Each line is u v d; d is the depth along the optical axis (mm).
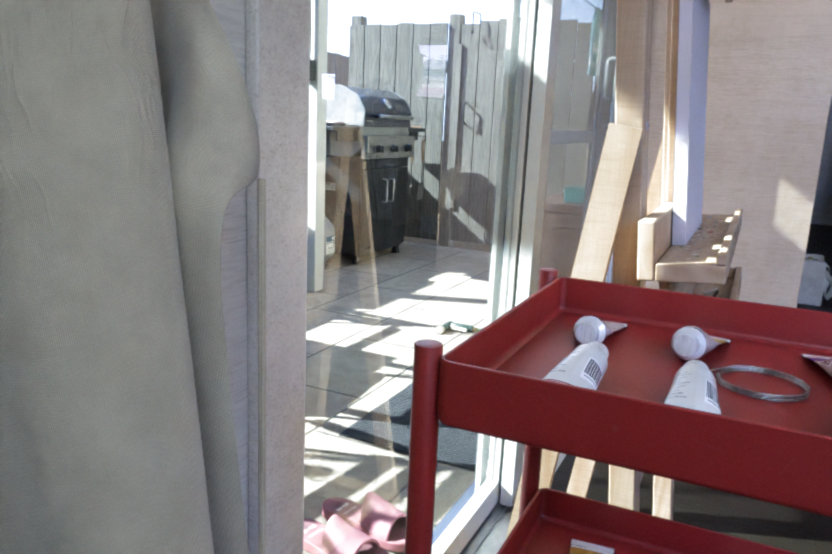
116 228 387
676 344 658
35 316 372
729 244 894
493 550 1628
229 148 451
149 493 404
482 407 517
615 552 835
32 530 401
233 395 706
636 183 877
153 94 410
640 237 845
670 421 460
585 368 572
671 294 787
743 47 2376
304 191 742
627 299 809
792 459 433
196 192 438
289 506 798
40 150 366
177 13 460
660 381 621
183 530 423
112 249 386
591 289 824
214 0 611
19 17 361
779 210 2415
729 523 1797
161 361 409
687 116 948
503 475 1790
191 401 433
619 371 641
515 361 655
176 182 442
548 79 1582
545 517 898
